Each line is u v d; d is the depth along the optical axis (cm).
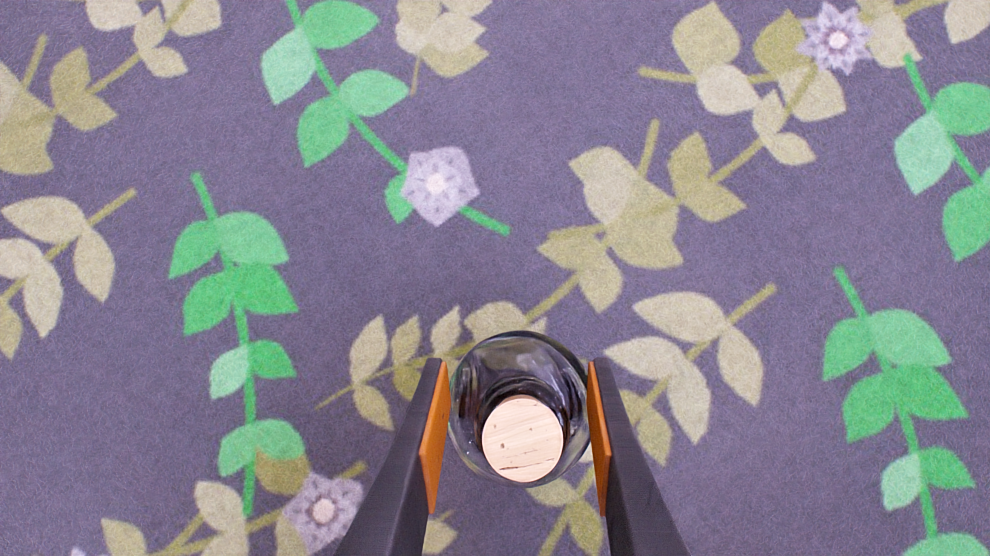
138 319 20.4
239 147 21.0
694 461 19.3
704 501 19.2
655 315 19.9
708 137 20.6
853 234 20.0
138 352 20.3
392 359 20.0
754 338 19.7
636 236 20.2
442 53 21.2
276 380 20.0
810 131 20.5
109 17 21.7
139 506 19.7
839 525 19.0
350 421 19.8
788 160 20.4
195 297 20.4
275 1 21.6
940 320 19.6
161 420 20.0
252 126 21.1
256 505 19.6
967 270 19.8
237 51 21.4
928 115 20.4
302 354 20.1
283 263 20.5
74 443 20.0
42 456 20.0
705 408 19.5
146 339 20.3
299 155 20.9
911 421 19.3
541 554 19.1
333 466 19.6
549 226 20.4
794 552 18.9
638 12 21.2
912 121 20.4
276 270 20.5
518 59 21.1
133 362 20.2
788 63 20.8
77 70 21.5
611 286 20.1
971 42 20.7
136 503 19.7
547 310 20.0
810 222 20.1
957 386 19.4
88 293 20.6
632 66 20.9
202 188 20.9
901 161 20.3
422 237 20.4
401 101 21.0
